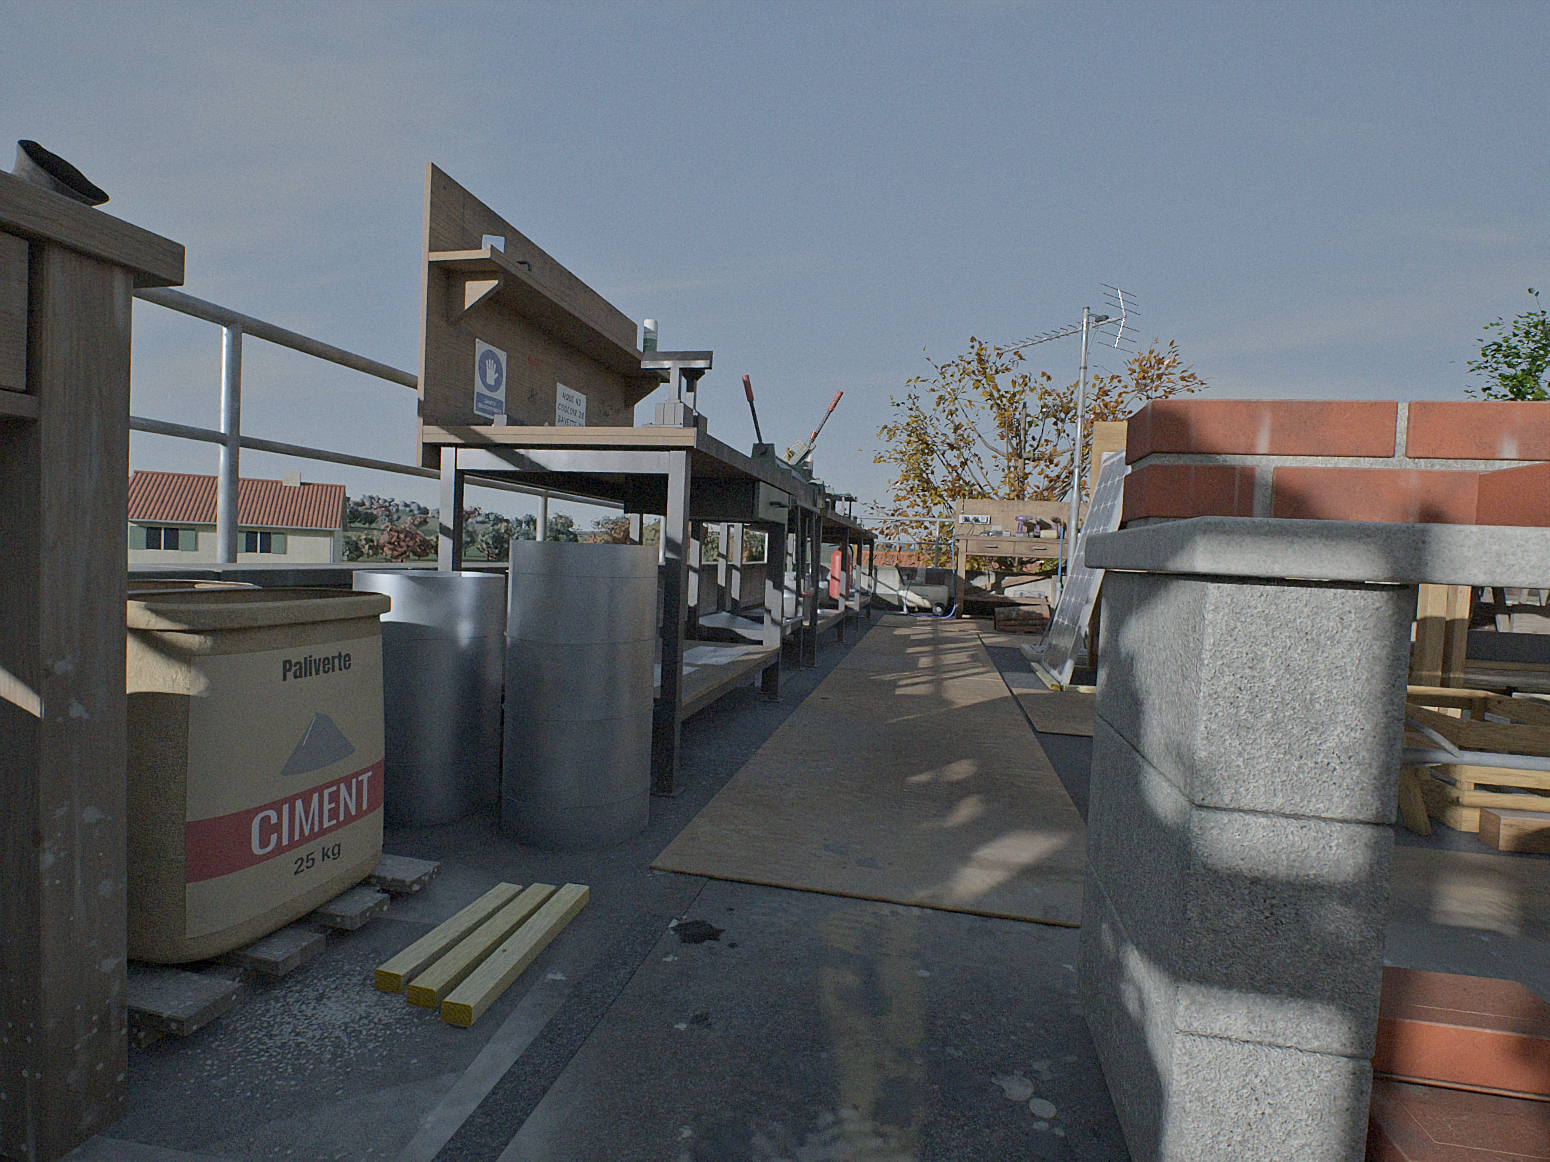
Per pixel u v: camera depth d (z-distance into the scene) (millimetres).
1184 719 620
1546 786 1630
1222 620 580
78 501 628
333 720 988
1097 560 896
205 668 832
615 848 1375
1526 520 567
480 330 1959
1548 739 1627
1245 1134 586
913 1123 732
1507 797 1646
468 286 1812
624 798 1409
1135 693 771
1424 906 1246
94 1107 661
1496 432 665
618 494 2715
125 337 658
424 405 1762
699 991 940
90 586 641
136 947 825
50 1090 625
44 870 616
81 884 644
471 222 1896
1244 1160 586
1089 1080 804
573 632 1341
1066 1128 733
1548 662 3139
